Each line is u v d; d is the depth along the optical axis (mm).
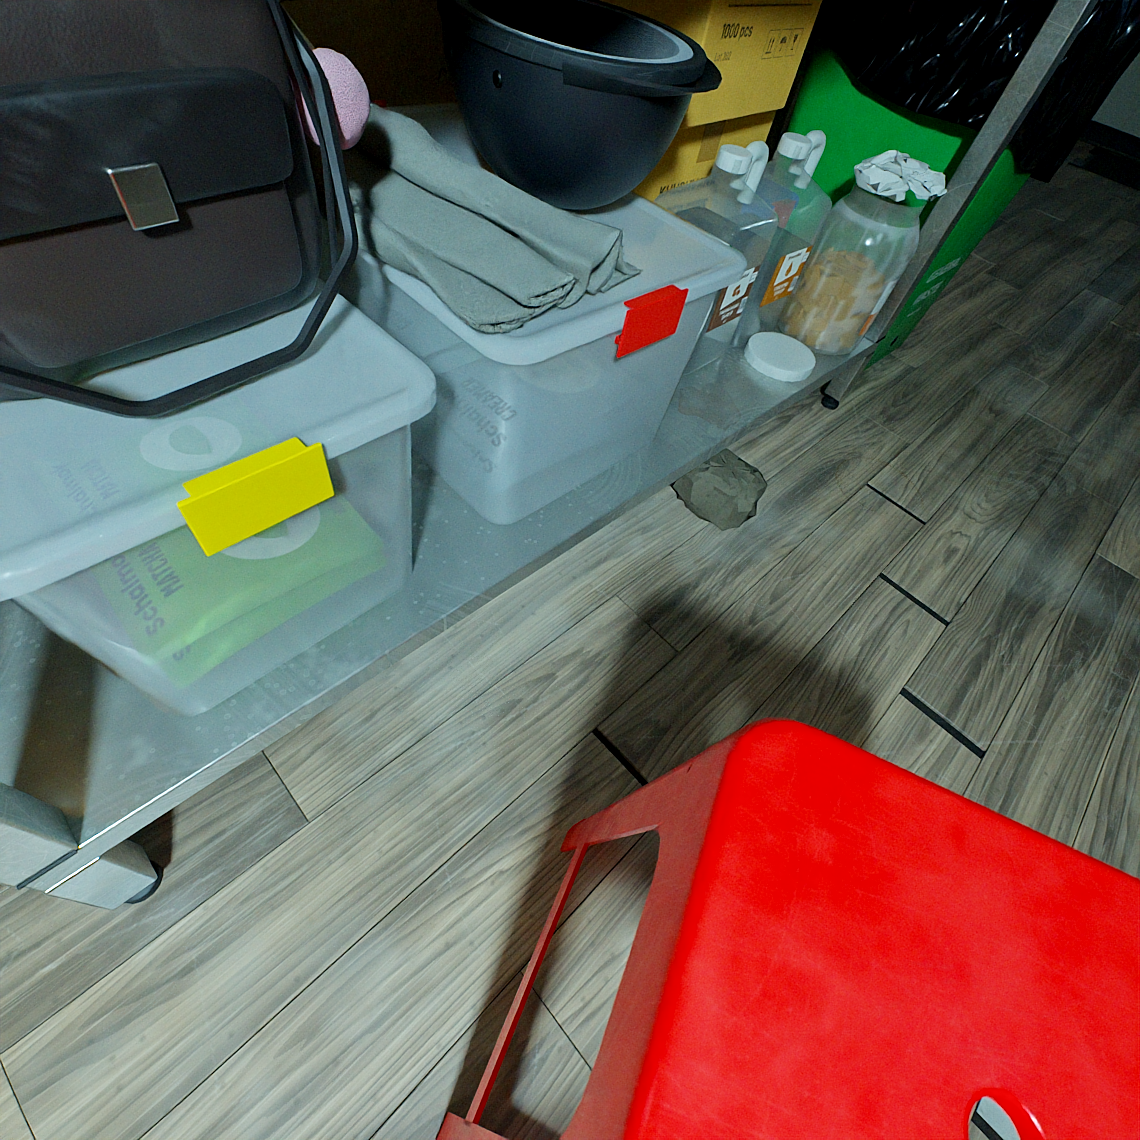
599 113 503
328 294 412
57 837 417
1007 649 928
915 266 1021
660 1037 204
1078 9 755
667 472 804
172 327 374
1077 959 241
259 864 593
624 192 602
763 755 273
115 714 501
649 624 851
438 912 592
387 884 600
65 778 466
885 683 851
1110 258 2173
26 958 524
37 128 270
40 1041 493
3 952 524
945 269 1241
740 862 242
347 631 583
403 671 746
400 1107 503
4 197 275
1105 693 904
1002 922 245
